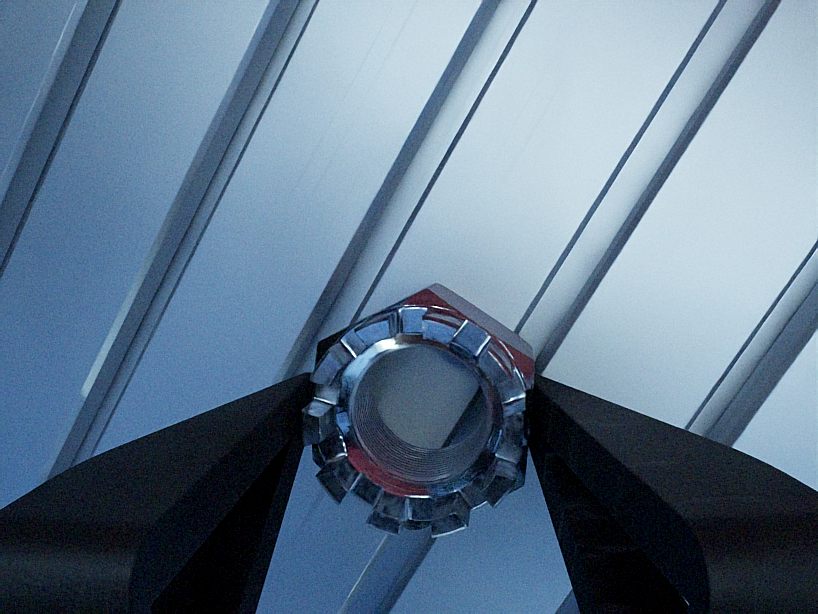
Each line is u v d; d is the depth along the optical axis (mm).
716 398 155
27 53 161
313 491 162
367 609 177
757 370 150
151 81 156
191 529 83
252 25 151
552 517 123
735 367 153
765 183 136
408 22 145
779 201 136
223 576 106
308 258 155
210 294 160
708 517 72
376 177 150
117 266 164
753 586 67
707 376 143
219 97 154
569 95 141
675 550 74
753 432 143
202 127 156
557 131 142
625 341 145
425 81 146
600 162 141
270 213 155
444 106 157
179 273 174
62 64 162
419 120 147
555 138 142
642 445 94
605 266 145
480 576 157
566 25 139
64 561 69
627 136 140
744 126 136
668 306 143
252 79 159
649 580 105
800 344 140
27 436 174
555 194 144
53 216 165
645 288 143
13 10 160
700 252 140
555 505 121
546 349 154
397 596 162
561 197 144
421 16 144
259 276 158
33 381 172
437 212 149
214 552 110
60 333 169
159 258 166
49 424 172
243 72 154
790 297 149
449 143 158
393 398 156
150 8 154
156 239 161
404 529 172
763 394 142
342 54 148
